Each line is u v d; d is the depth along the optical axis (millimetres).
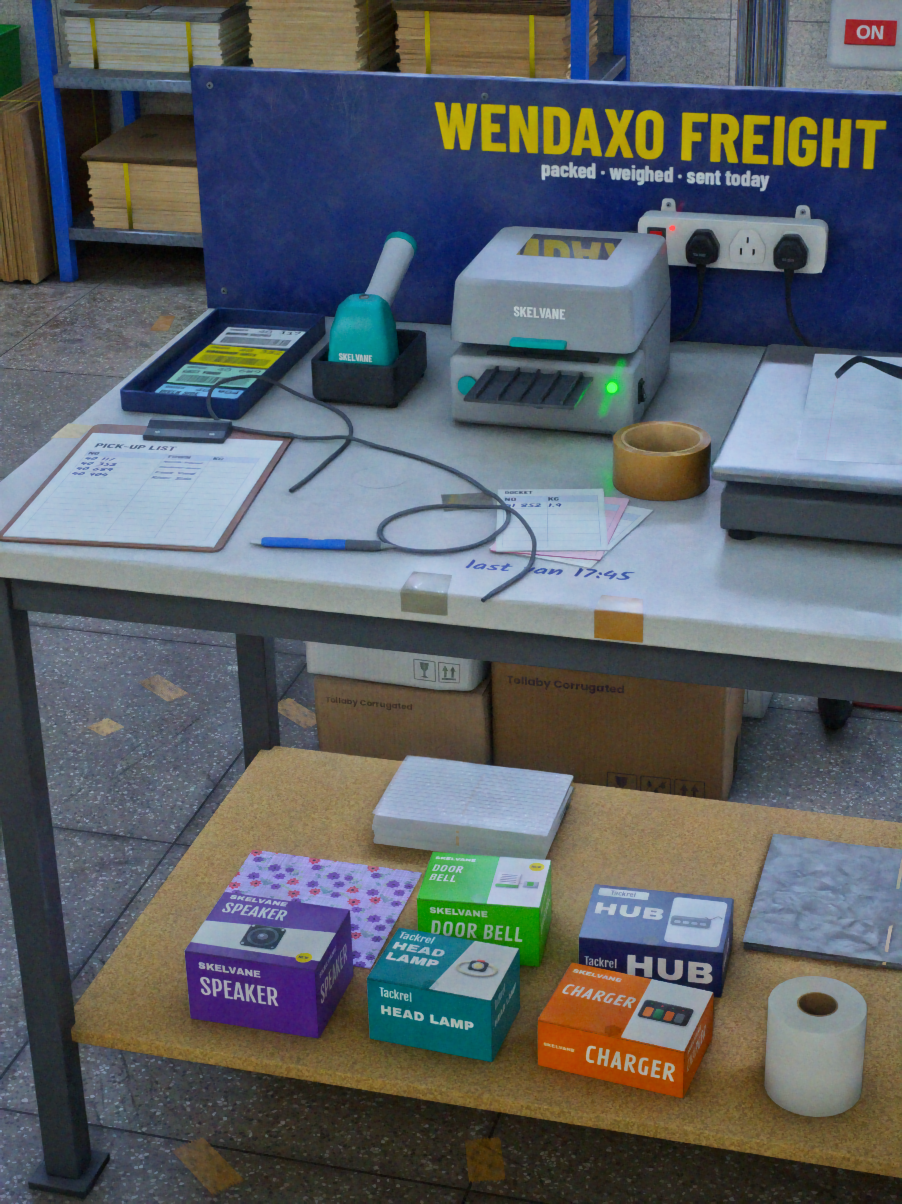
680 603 1953
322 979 2365
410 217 2623
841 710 3294
